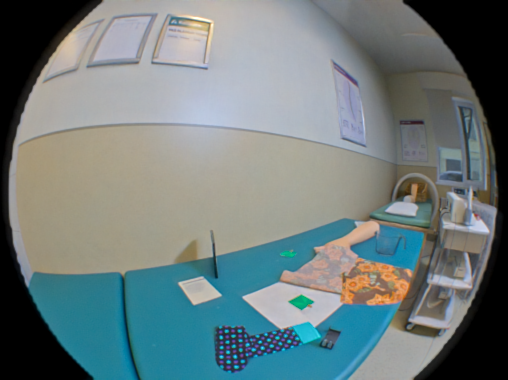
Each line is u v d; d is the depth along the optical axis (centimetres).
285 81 94.8
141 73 53.2
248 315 38.9
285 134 97.6
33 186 29.9
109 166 52.5
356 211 157.4
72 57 28.4
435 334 41.8
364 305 36.7
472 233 39.7
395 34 113.2
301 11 100.7
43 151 32.3
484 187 98.3
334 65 125.1
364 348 22.5
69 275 37.0
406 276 43.5
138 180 59.8
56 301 20.8
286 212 102.9
